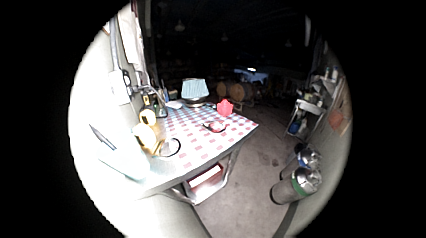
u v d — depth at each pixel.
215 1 1.490
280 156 0.997
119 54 0.163
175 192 0.222
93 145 0.058
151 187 0.100
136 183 0.097
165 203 0.210
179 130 0.253
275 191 0.511
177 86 5.322
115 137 0.099
